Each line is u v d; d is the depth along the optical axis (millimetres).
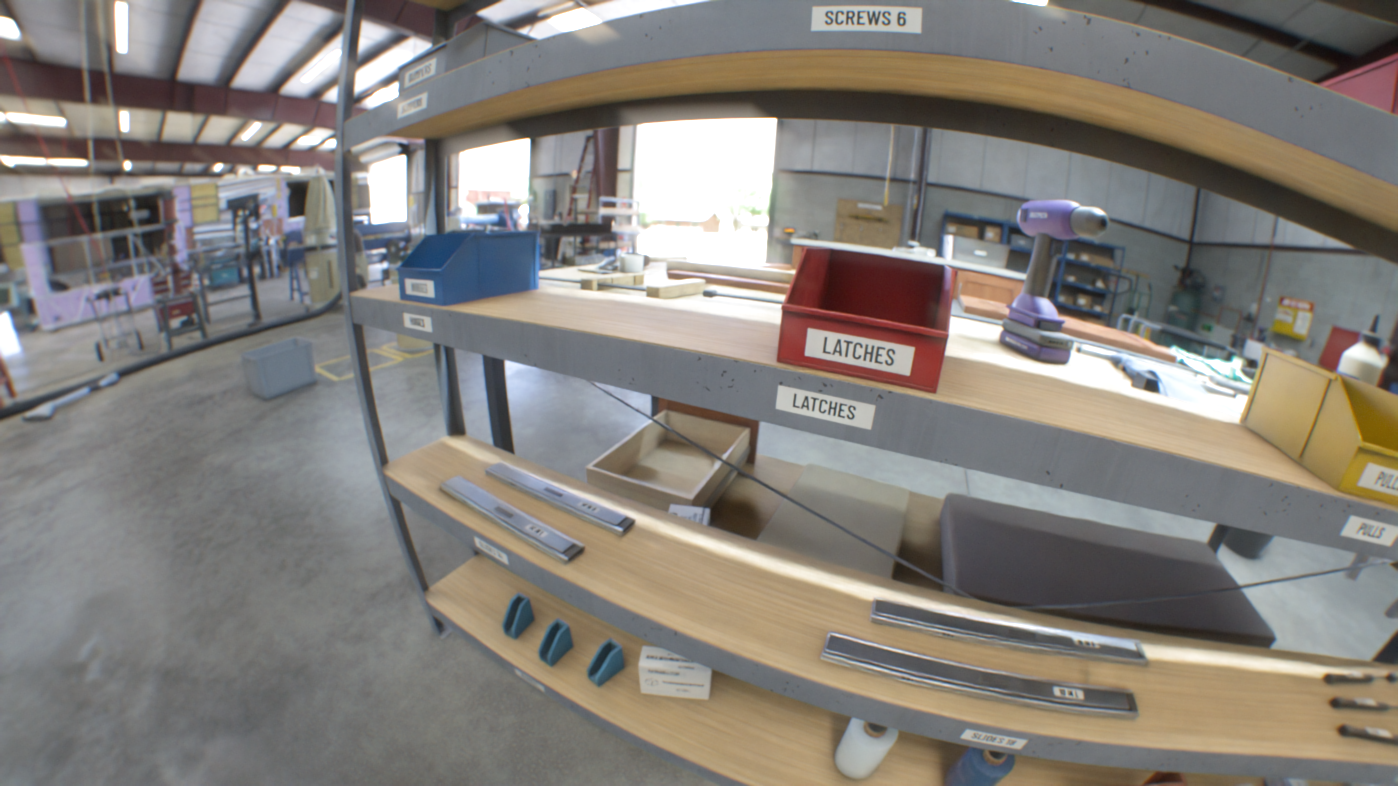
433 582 1171
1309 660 350
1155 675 428
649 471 1503
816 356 383
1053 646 505
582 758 769
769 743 729
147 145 6969
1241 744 283
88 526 806
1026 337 628
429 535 1364
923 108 455
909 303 509
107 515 898
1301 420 257
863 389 366
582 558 671
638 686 833
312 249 4424
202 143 8752
